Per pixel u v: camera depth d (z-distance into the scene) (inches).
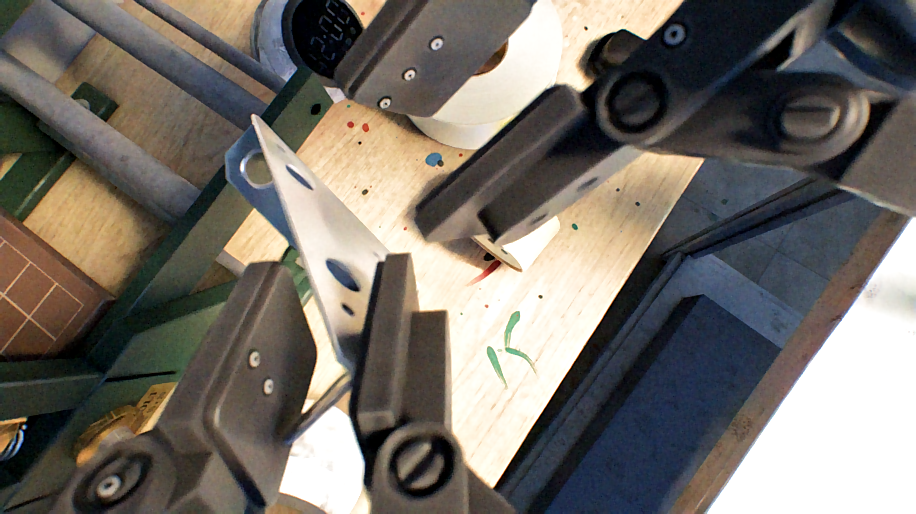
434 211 3.49
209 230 12.01
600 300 16.35
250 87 19.18
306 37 15.49
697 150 2.75
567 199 3.58
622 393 38.31
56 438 10.57
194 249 11.93
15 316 11.15
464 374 16.30
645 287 47.62
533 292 16.61
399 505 2.24
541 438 40.72
